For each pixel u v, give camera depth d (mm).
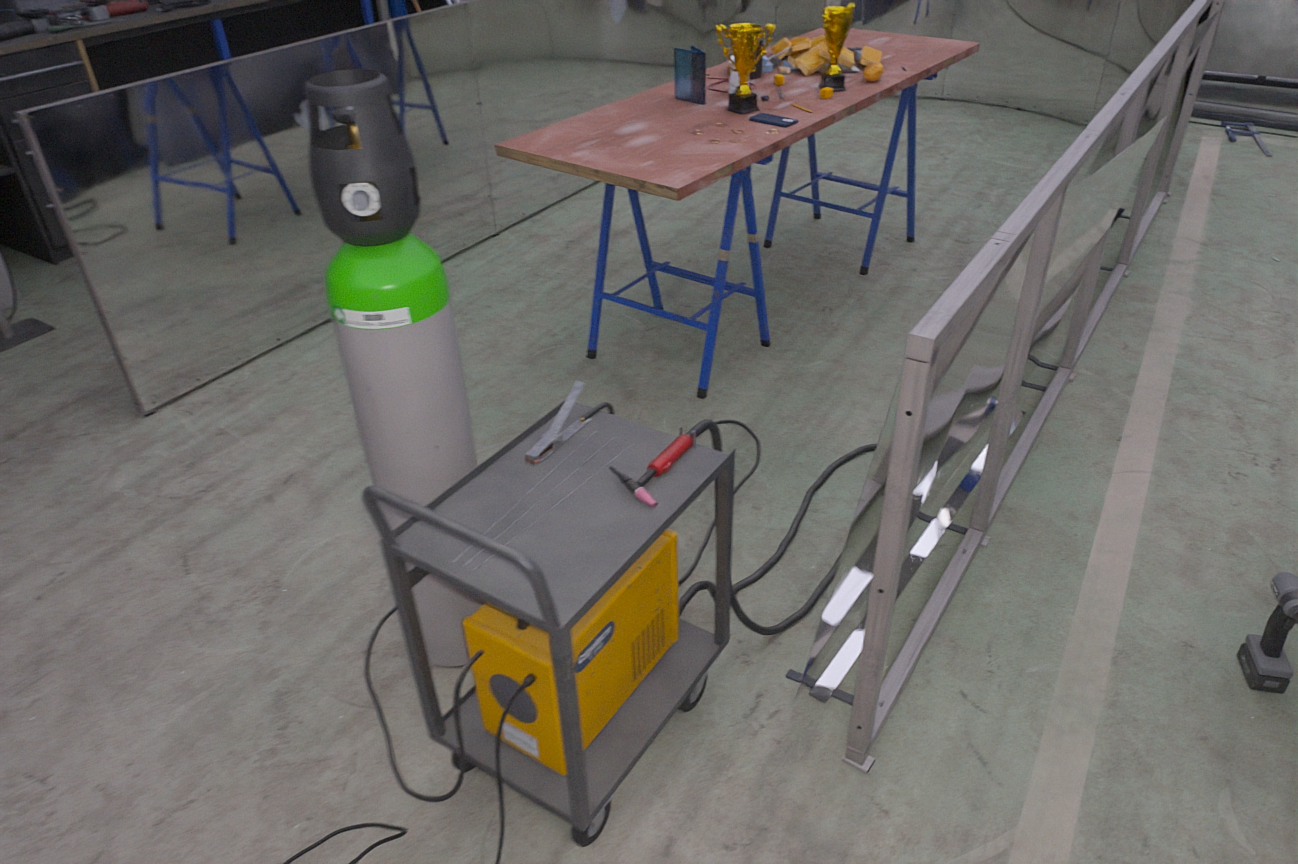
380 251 1689
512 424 3121
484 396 3276
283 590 2487
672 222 4570
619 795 1941
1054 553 2509
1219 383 3187
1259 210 4449
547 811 1916
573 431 1891
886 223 4468
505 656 1697
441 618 2140
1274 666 2070
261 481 2901
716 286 3072
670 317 3212
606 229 3284
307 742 2078
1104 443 2919
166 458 3023
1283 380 3189
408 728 2101
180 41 5108
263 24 5486
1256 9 5700
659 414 3142
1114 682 2142
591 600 1479
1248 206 4495
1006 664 2197
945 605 2302
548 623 1421
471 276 4120
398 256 1695
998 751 1999
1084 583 2411
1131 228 3792
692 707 2102
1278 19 5660
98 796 1981
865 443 2962
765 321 3412
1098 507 2662
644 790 1949
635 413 3152
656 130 2981
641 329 3653
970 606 2356
